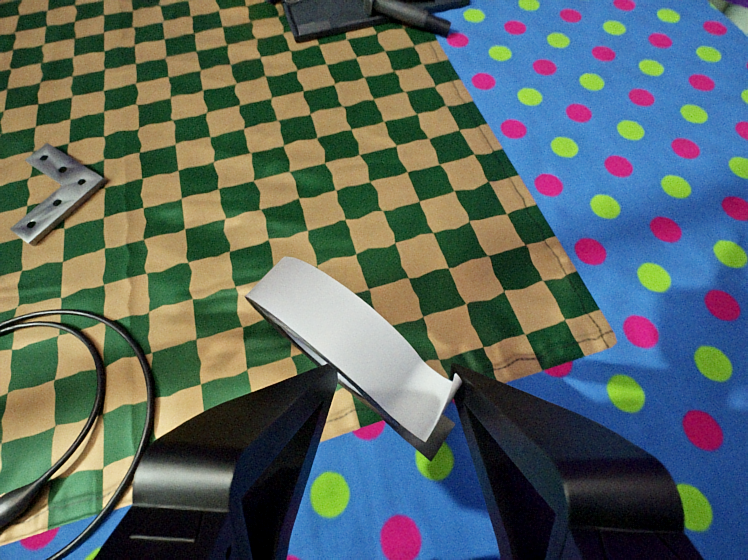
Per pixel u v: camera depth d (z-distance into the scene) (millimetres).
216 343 199
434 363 193
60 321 206
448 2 311
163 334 202
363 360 115
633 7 316
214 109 272
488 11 317
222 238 226
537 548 86
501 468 103
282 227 229
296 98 275
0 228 232
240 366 194
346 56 294
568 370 191
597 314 202
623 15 311
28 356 198
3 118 272
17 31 314
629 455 66
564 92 275
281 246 223
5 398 189
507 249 220
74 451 174
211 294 211
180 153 255
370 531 164
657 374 190
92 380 192
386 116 266
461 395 125
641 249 219
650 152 250
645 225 226
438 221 229
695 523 163
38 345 200
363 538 163
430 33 304
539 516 92
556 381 189
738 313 202
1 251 225
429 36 303
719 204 232
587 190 238
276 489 100
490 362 193
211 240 226
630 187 238
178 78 287
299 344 169
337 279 214
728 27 303
